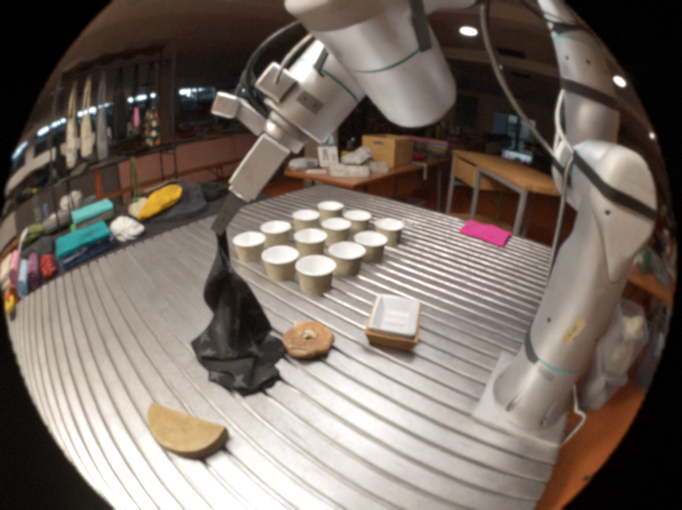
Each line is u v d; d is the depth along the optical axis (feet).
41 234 3.045
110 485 0.686
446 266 2.831
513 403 1.271
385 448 1.257
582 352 0.960
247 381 1.475
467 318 2.118
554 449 1.014
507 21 7.417
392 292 2.464
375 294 2.408
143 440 1.075
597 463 2.075
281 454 1.174
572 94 0.864
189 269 2.689
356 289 2.454
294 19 10.608
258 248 2.743
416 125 1.078
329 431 1.312
